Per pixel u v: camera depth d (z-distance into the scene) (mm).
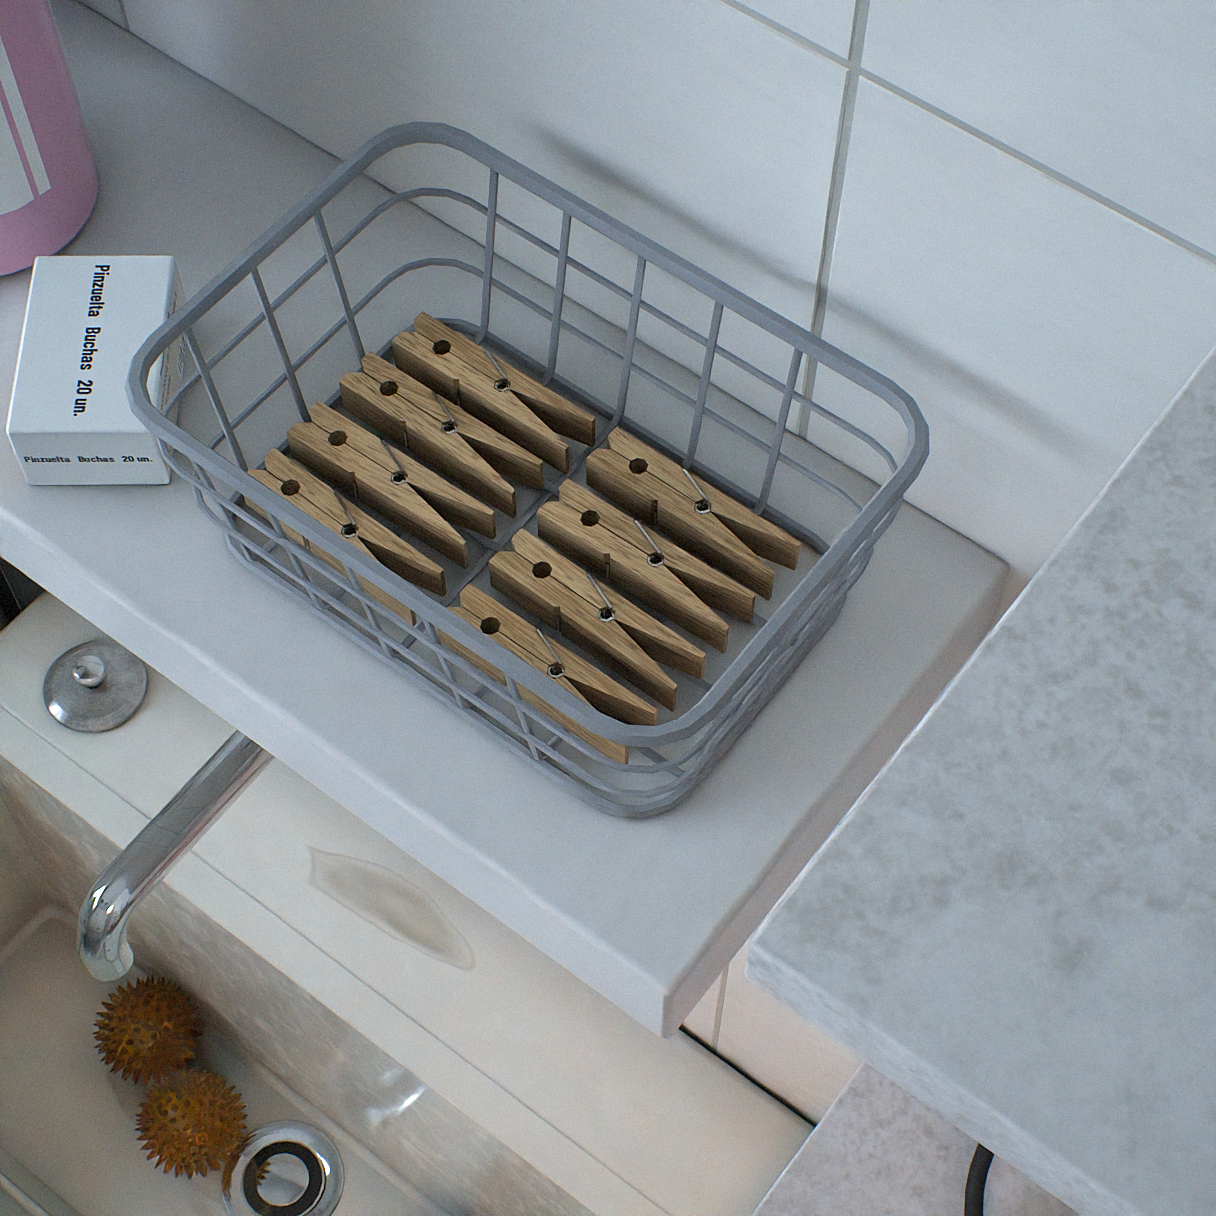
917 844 397
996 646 419
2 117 642
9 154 655
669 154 604
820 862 395
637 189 626
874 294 589
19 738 1272
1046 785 403
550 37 600
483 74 634
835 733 612
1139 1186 364
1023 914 390
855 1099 678
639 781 603
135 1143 1419
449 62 641
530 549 621
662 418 670
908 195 550
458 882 619
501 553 621
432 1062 1168
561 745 609
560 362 681
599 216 608
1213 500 437
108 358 643
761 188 588
